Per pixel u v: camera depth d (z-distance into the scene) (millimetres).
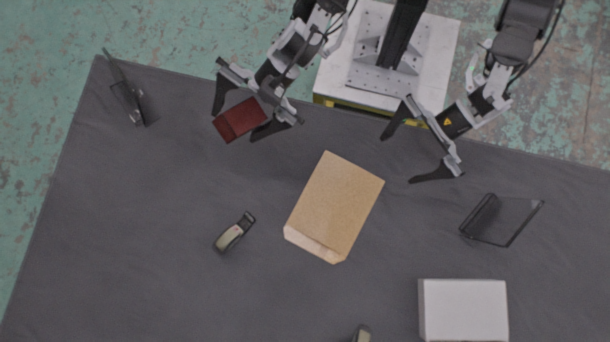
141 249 860
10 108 1668
